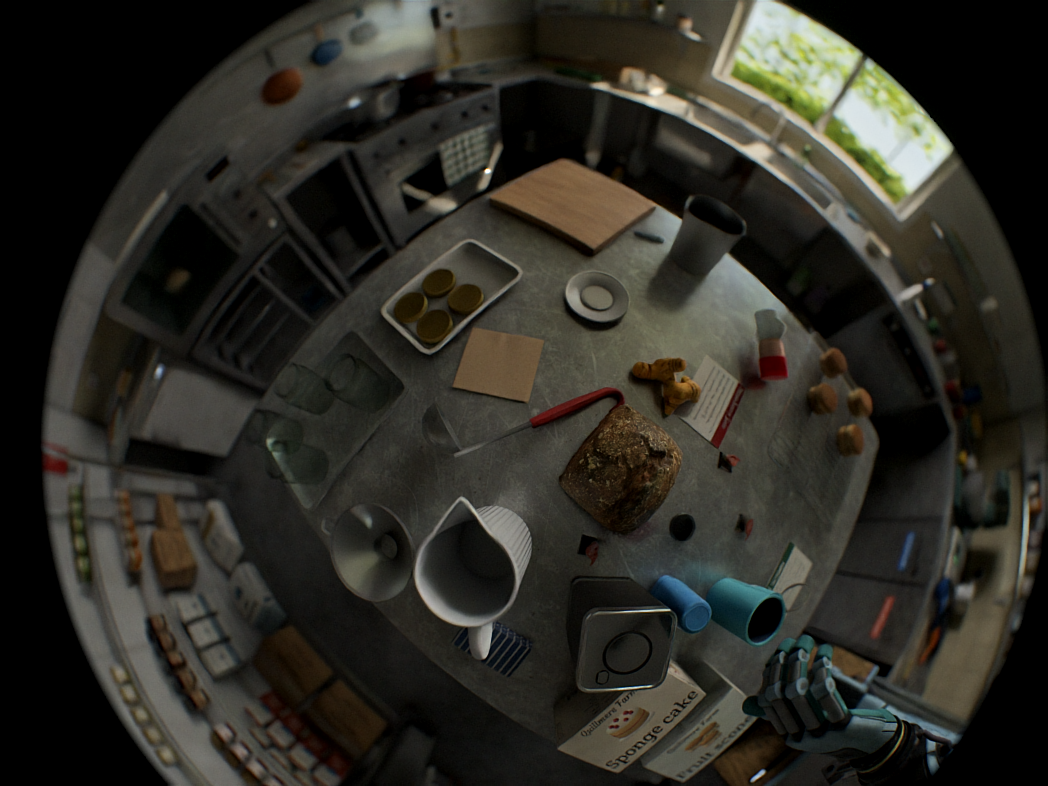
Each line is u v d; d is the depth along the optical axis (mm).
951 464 526
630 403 459
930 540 534
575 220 501
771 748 316
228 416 1110
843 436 427
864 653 582
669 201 1382
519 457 439
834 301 1266
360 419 438
